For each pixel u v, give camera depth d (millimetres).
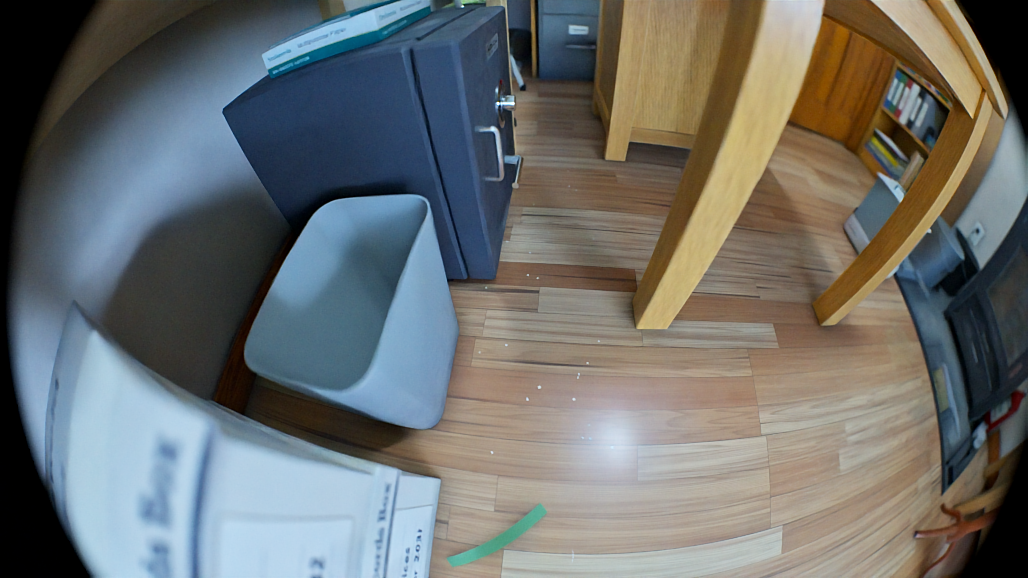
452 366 597
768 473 436
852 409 468
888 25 103
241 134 365
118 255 215
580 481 472
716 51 612
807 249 746
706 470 461
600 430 521
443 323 509
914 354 500
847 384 505
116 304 214
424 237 382
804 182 952
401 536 306
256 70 444
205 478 80
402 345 342
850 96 981
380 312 607
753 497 416
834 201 897
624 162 960
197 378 405
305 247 394
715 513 413
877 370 506
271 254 639
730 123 257
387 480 281
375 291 578
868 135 1053
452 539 418
